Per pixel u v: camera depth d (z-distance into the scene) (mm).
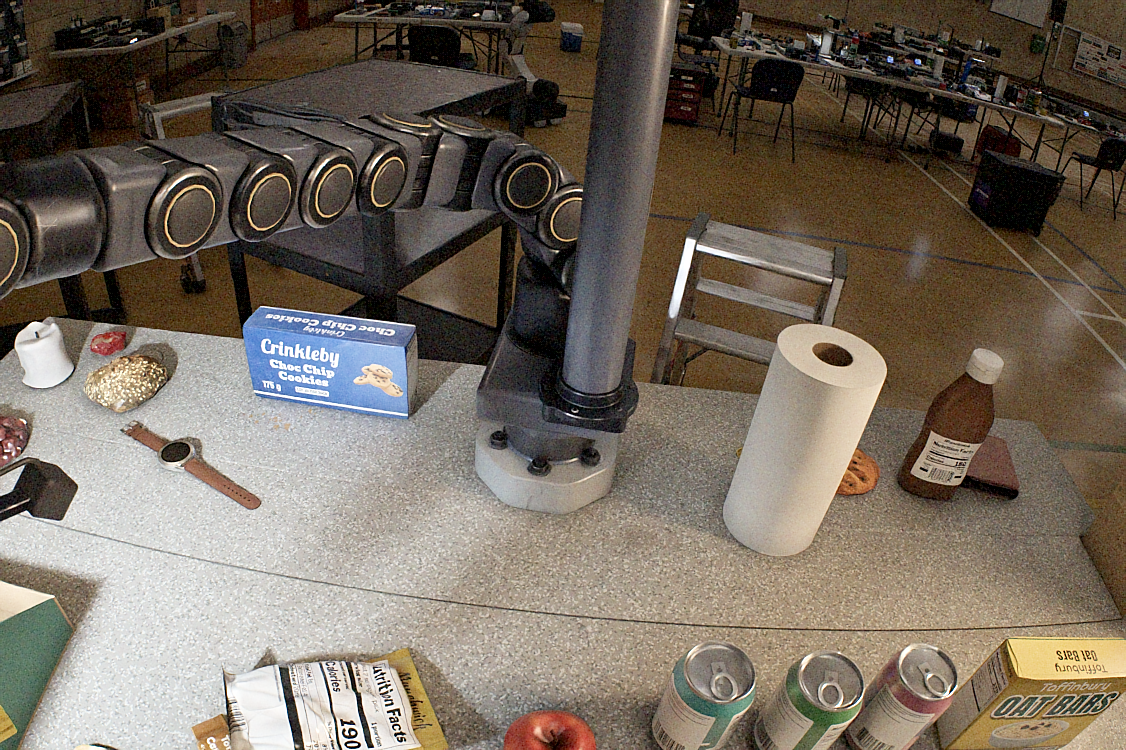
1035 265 4040
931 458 777
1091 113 13740
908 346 2948
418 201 520
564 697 567
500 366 654
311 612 614
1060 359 2997
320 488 751
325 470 775
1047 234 4655
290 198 379
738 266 3460
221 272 2993
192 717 504
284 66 6899
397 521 723
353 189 430
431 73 1929
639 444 862
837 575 700
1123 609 639
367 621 614
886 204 4620
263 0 7995
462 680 573
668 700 489
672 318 1824
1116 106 15495
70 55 4150
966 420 735
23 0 3790
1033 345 3088
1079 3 14136
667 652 613
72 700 489
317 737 468
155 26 4561
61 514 308
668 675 592
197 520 688
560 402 604
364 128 460
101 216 266
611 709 560
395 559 680
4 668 435
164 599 599
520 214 576
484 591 658
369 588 646
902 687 467
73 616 561
